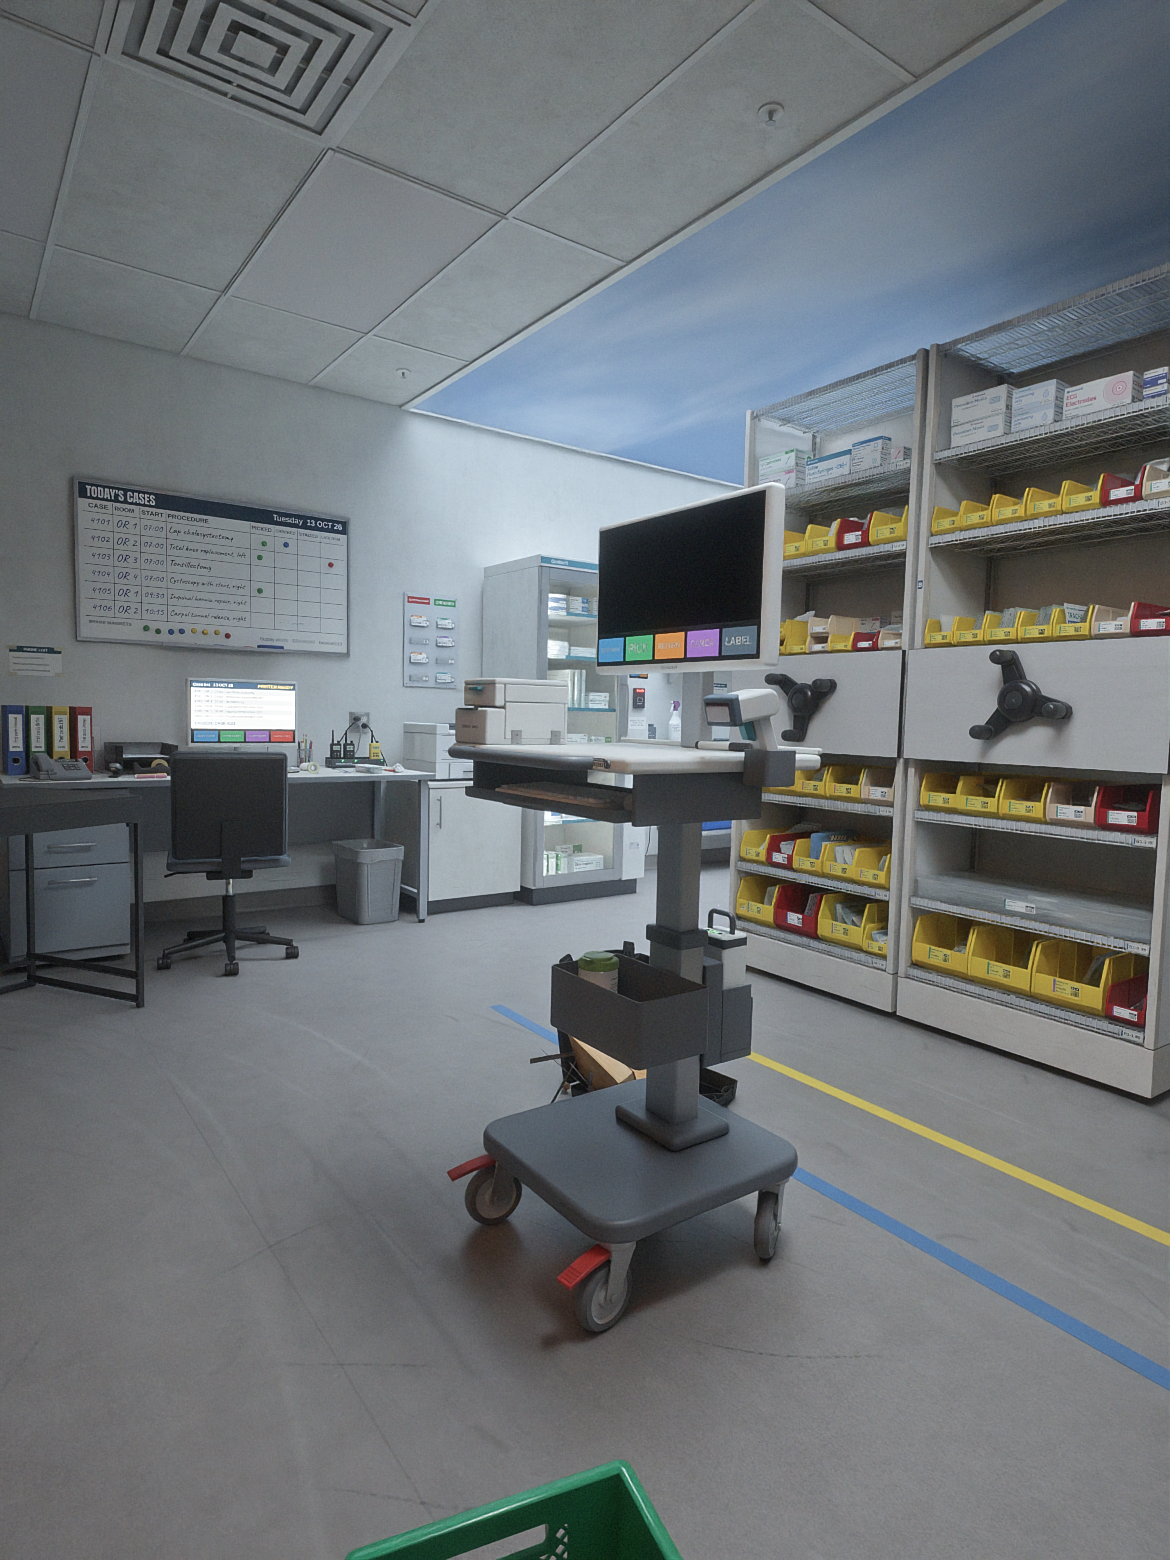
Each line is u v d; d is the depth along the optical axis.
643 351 4.178
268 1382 1.449
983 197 2.910
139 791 4.318
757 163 2.751
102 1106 2.419
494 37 2.268
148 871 4.436
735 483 6.489
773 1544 1.188
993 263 3.322
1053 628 2.753
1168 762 2.472
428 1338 1.555
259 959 3.845
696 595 1.754
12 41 2.327
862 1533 1.208
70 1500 1.233
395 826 5.011
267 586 4.653
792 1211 1.978
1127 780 3.008
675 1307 1.650
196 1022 3.068
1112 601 3.033
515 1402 1.417
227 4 2.187
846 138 2.607
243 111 2.567
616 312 3.782
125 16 2.224
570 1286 1.507
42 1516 1.209
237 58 2.365
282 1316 1.604
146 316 3.939
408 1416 1.385
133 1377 1.455
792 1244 1.855
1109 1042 2.645
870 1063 2.839
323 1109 2.425
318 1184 2.045
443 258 3.353
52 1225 1.869
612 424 5.234
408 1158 2.171
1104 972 2.678
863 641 3.327
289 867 4.840
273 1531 1.191
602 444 5.625
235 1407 1.397
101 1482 1.262
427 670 5.215
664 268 3.404
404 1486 1.262
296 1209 1.943
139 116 2.610
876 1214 1.974
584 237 3.193
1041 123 2.552
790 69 2.355
